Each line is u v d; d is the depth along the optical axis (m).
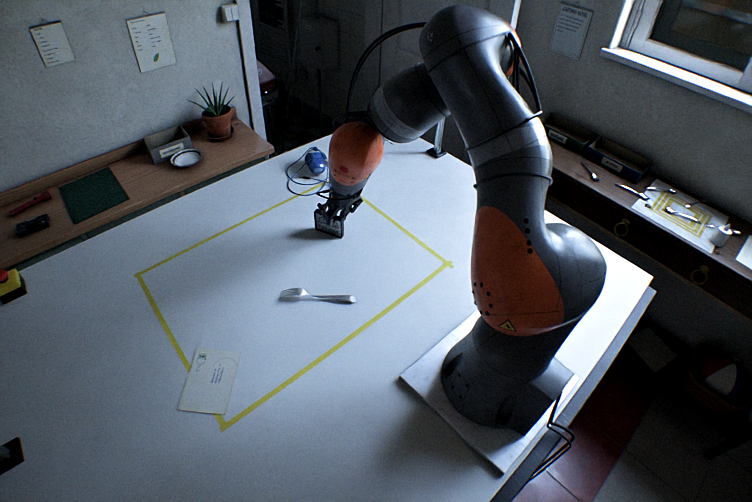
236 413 0.823
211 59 1.625
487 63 0.598
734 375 1.364
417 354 0.955
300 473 0.738
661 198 1.390
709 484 1.395
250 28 1.646
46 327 0.943
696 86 1.255
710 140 1.313
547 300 0.561
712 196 1.384
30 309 0.980
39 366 0.860
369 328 1.007
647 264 1.718
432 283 1.123
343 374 0.909
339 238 1.244
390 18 2.058
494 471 0.749
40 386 0.823
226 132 1.672
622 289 1.118
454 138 2.088
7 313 0.964
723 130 1.266
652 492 1.386
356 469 0.749
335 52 2.795
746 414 1.430
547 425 0.791
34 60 1.183
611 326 1.019
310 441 0.788
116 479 0.696
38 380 0.833
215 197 1.374
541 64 1.722
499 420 0.815
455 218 1.332
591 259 0.582
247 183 1.438
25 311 0.974
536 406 0.736
